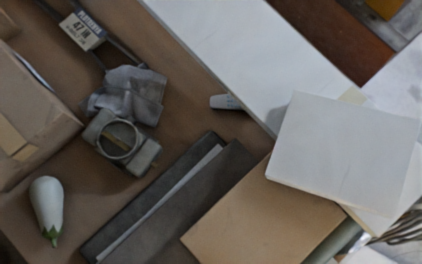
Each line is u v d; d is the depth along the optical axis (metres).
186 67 1.173
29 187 1.112
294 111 0.898
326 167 0.849
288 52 0.989
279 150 0.878
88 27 1.168
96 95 1.140
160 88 1.122
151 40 1.194
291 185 0.877
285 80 0.974
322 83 0.969
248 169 1.016
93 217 1.090
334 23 2.329
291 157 0.869
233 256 0.877
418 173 0.918
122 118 1.131
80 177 1.114
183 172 1.076
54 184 1.048
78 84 1.171
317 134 0.873
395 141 0.839
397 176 0.819
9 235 1.087
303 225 0.887
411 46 2.742
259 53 0.991
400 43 2.086
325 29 2.445
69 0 1.190
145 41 1.194
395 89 2.682
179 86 1.162
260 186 0.907
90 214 1.092
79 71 1.180
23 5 1.227
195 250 0.882
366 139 0.851
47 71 1.182
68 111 1.092
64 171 1.119
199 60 1.010
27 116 0.987
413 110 2.649
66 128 1.057
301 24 2.624
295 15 2.603
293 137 0.881
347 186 0.830
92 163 1.121
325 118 0.880
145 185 1.104
